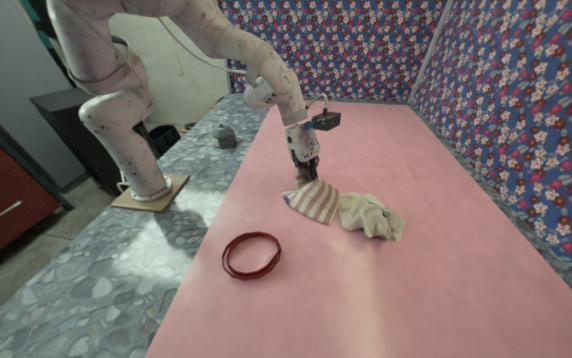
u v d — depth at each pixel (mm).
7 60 1444
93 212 1743
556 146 546
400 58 1232
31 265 1385
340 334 396
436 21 1102
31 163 1683
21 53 1507
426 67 1221
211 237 563
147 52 2471
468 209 643
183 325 407
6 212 1358
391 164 827
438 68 1101
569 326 407
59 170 1815
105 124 488
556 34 569
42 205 1538
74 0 303
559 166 535
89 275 484
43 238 1547
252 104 515
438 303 438
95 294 452
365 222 529
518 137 647
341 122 1127
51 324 409
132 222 603
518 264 505
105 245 545
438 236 566
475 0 881
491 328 403
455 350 378
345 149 913
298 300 442
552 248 534
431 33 1137
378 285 466
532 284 469
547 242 546
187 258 517
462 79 915
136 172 597
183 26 383
